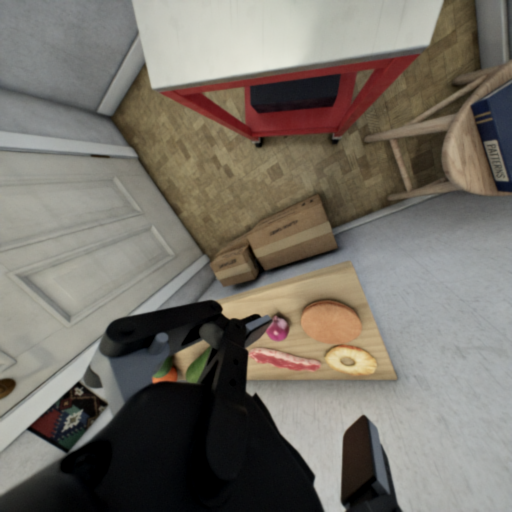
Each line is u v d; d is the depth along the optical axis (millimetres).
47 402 511
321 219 687
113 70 824
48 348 555
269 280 836
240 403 57
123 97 961
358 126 747
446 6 554
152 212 1064
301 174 894
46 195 680
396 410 251
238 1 213
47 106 782
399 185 802
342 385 311
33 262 590
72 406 554
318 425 280
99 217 818
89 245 735
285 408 326
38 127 728
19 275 558
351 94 567
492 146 360
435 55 604
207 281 1256
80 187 791
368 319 239
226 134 905
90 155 868
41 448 484
